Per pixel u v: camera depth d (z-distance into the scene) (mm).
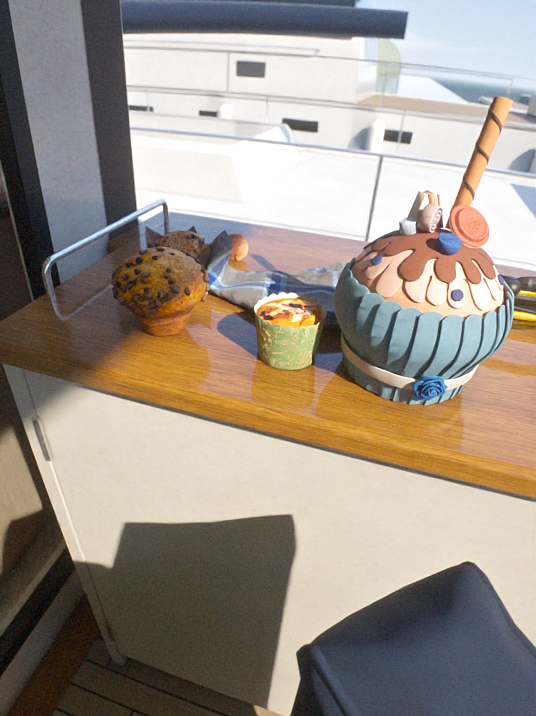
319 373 443
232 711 897
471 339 352
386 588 509
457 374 388
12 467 1048
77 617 1033
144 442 490
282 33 3641
